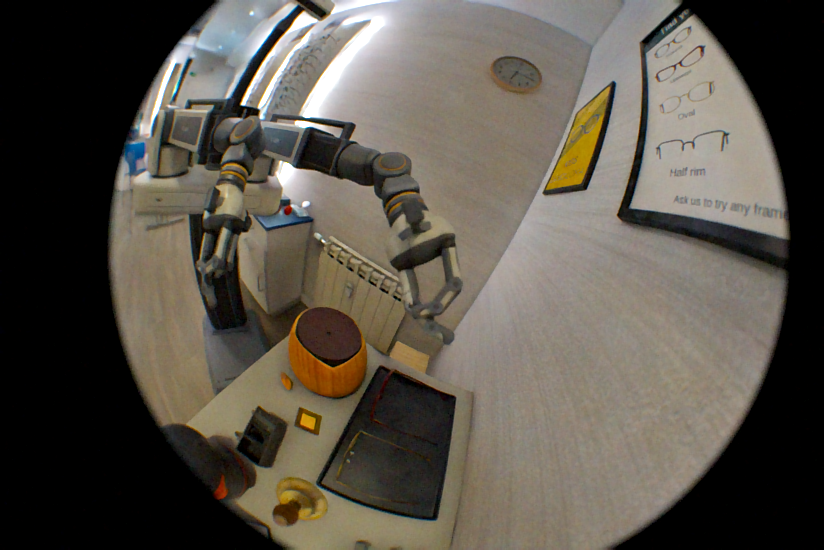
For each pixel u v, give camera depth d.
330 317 0.300
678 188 0.100
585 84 0.592
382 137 0.926
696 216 0.069
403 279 0.232
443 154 0.910
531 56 0.666
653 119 0.136
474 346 0.653
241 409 0.079
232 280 0.441
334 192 1.037
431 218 0.250
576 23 0.353
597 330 0.199
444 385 0.417
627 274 0.187
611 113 0.317
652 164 0.157
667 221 0.117
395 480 0.131
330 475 0.087
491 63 0.697
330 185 1.031
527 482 0.088
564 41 0.551
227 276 0.411
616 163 0.282
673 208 0.111
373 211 1.027
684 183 0.088
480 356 0.549
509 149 0.858
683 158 0.082
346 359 0.242
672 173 0.111
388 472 0.144
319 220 1.096
